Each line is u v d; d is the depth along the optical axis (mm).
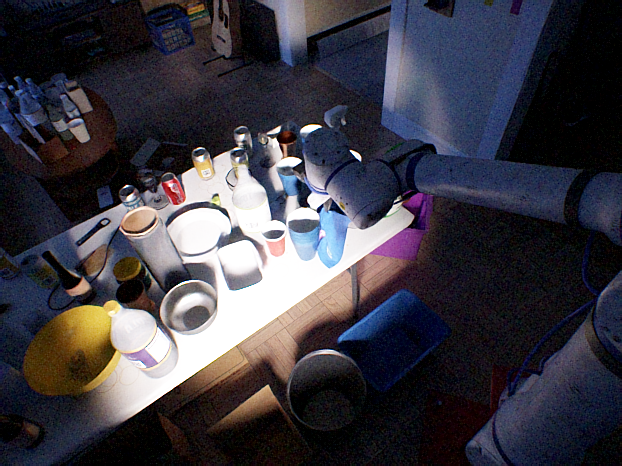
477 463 841
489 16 1890
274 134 1688
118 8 3498
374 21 3828
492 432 779
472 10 1945
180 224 1390
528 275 2053
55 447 964
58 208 2562
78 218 2494
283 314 1987
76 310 1113
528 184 617
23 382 993
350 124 2968
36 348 1057
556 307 1928
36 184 2728
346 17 3713
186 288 1180
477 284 2036
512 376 1131
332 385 1699
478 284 2035
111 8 3469
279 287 1227
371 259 2172
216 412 1702
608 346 444
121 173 2598
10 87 2287
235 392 1752
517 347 1812
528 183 617
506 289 2008
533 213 626
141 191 2622
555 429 597
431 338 1710
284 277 1250
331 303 2012
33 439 945
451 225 2295
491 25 1905
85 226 1437
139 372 1077
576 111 2597
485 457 792
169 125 3089
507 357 1785
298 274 1254
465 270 2094
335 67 3521
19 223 2495
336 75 3432
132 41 3733
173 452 1346
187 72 3611
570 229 2229
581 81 2340
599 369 468
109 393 1044
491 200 681
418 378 1748
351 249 1306
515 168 648
